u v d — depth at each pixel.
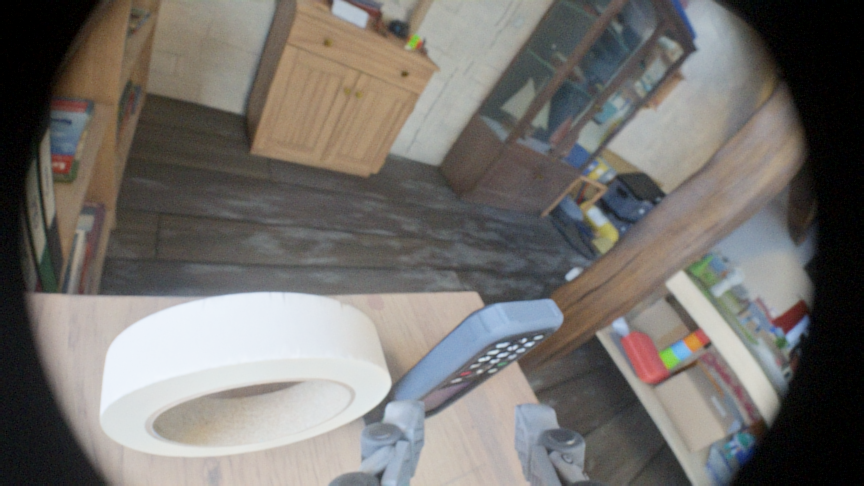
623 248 1.296
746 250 5.919
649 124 3.469
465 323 0.144
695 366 1.517
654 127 3.546
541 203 2.962
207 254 1.179
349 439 0.199
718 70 3.195
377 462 0.088
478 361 0.156
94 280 0.827
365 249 1.632
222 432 0.151
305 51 1.373
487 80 2.340
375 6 1.553
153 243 1.091
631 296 1.258
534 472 0.090
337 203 1.766
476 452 0.235
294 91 1.491
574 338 1.433
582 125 2.351
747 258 5.895
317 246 1.486
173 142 1.452
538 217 3.166
